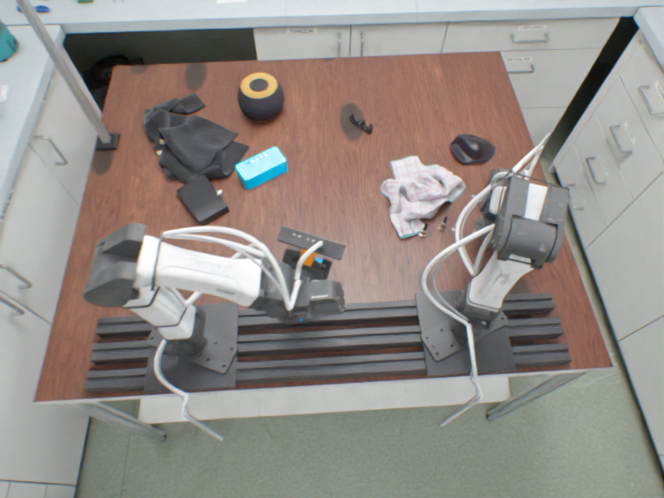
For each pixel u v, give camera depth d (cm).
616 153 179.9
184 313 86.3
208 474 170.2
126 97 148.7
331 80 152.4
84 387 104.4
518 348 104.6
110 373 101.9
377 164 135.4
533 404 182.2
